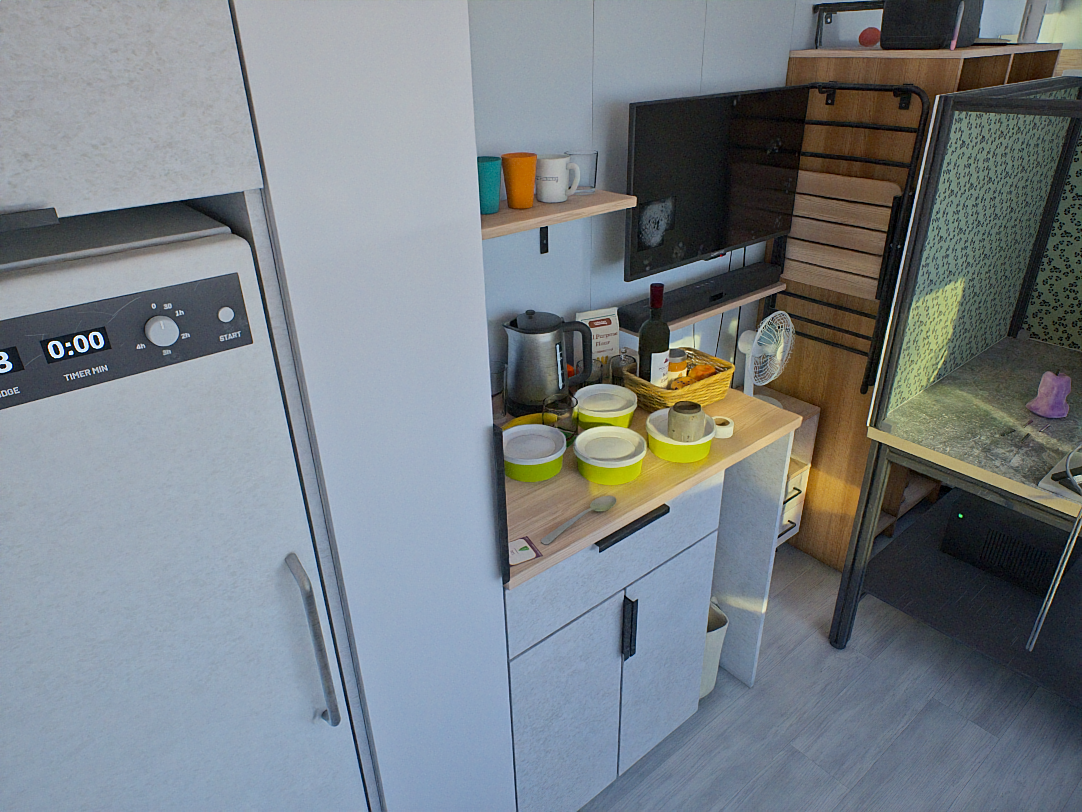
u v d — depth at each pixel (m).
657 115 1.697
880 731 2.015
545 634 1.390
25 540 0.737
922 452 1.851
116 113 0.669
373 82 0.812
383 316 0.923
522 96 1.622
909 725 2.030
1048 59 2.220
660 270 1.896
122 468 0.774
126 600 0.827
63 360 0.701
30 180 0.645
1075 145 2.180
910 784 1.873
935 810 1.809
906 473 2.636
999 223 2.066
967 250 1.977
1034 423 1.936
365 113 0.818
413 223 0.905
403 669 1.171
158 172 0.707
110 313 0.714
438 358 1.001
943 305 2.000
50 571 0.763
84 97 0.650
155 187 0.710
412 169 0.878
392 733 1.207
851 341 2.292
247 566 0.912
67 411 0.721
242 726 0.994
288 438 0.890
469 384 1.053
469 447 1.096
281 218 0.798
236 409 0.832
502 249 1.733
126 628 0.838
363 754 1.209
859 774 1.901
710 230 1.971
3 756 0.798
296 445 0.930
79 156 0.662
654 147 1.727
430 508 1.088
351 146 0.821
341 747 1.130
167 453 0.799
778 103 1.970
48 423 0.714
